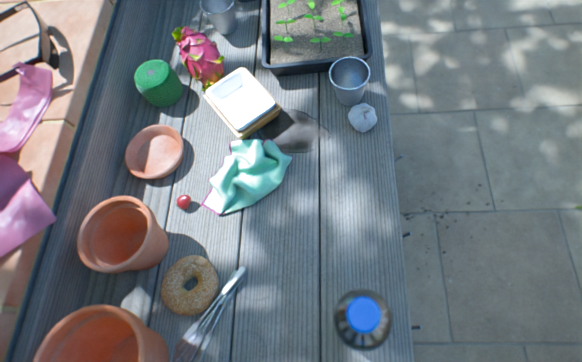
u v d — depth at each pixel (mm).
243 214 664
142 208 576
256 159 674
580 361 1247
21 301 525
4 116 627
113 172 715
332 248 624
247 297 603
